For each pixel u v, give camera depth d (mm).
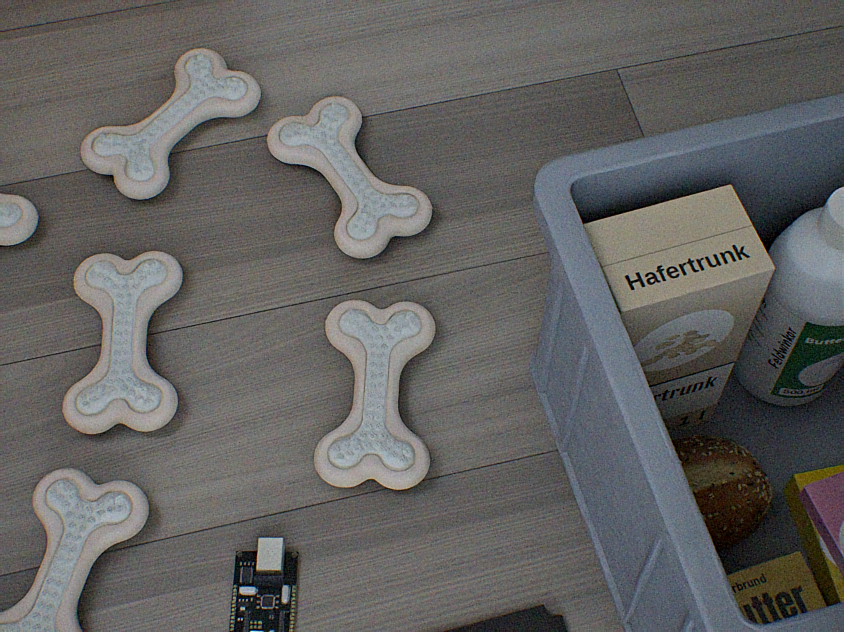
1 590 862
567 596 863
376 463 884
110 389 906
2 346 950
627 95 1066
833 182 843
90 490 874
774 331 852
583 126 1050
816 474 869
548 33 1097
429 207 988
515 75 1075
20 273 980
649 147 767
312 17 1104
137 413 901
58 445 913
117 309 942
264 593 859
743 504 841
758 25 1103
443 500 895
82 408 902
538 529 885
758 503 848
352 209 984
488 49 1088
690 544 649
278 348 951
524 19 1104
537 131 1047
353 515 889
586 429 828
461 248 993
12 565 871
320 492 897
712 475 849
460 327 960
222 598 861
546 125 1050
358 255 972
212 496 895
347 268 984
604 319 711
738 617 631
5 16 1102
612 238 758
